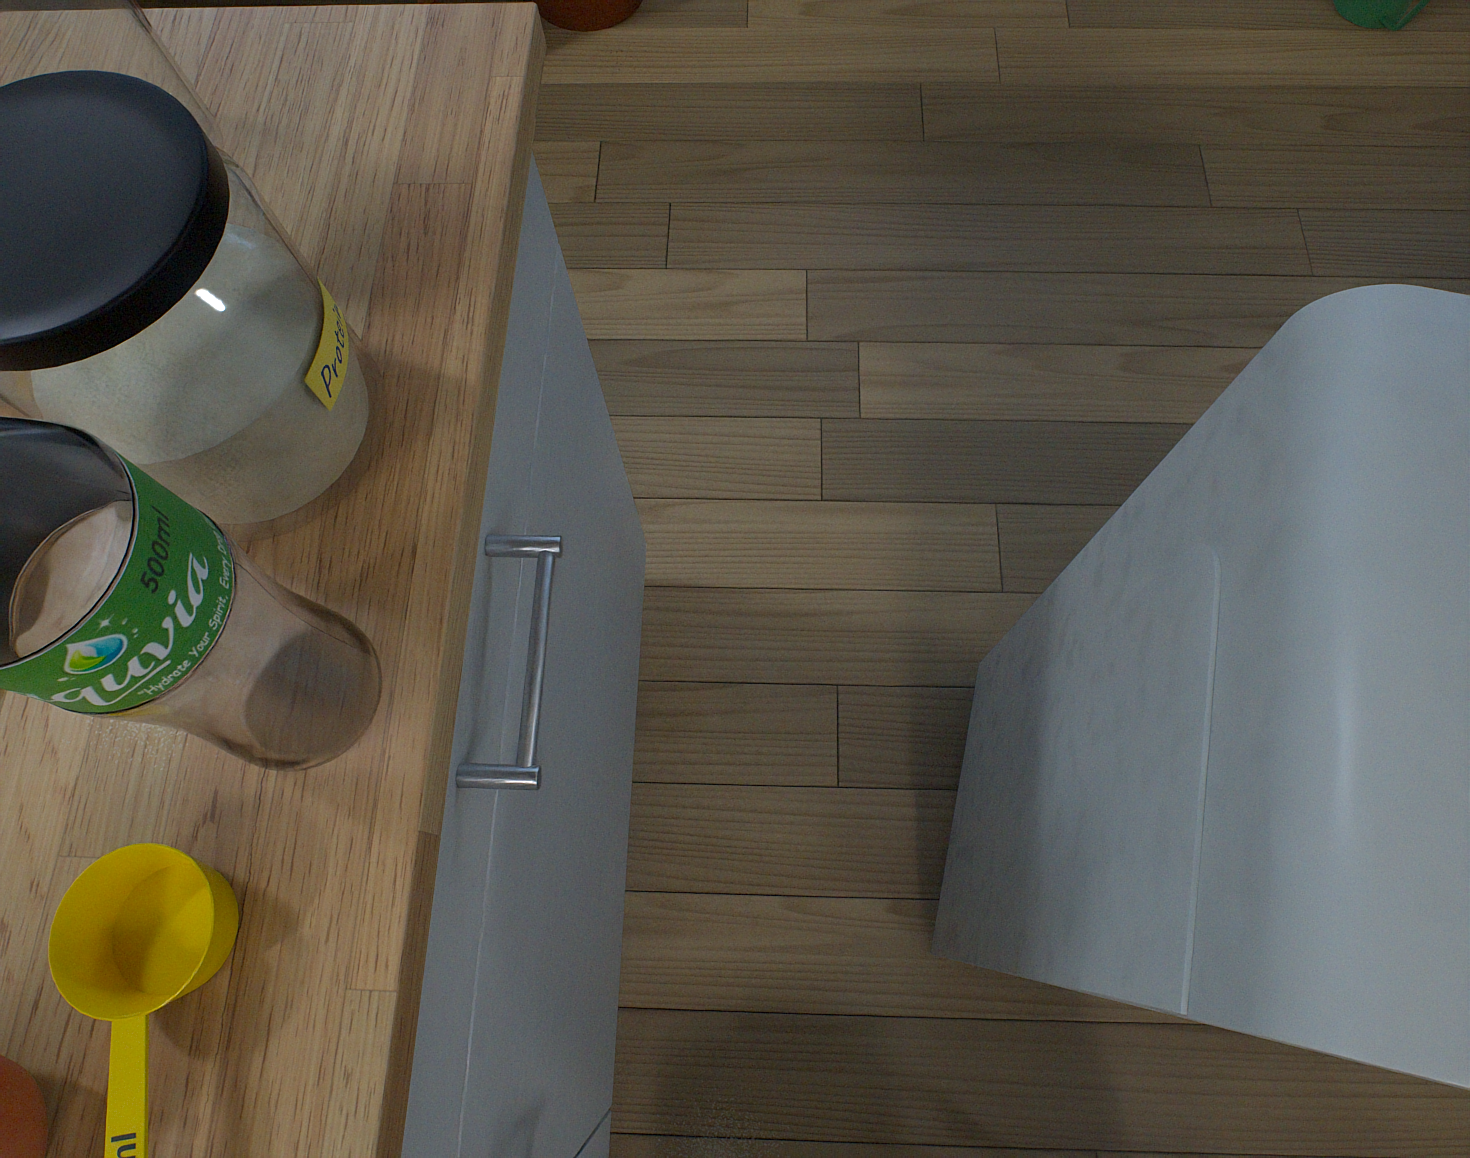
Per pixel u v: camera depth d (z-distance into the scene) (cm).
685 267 155.5
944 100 166.8
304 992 35.0
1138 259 153.4
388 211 48.0
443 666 39.7
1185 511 61.1
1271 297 150.0
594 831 89.3
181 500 26.5
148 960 35.2
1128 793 58.9
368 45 52.3
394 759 38.0
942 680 129.5
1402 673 40.2
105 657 23.4
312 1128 33.3
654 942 118.7
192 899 36.0
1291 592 44.9
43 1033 34.7
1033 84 167.6
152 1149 33.2
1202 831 48.2
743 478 141.4
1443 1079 34.6
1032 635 97.2
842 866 121.2
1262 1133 108.8
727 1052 113.9
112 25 53.6
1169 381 145.1
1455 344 45.8
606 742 95.7
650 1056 114.0
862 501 139.8
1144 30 171.6
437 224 47.6
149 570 23.4
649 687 130.5
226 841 37.0
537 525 64.5
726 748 127.1
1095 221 156.4
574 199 161.3
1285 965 38.6
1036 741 84.4
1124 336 148.2
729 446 143.4
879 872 120.8
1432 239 153.2
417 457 42.9
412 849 36.7
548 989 70.0
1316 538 44.7
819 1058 113.3
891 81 168.9
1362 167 158.9
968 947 91.9
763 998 115.9
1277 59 168.2
